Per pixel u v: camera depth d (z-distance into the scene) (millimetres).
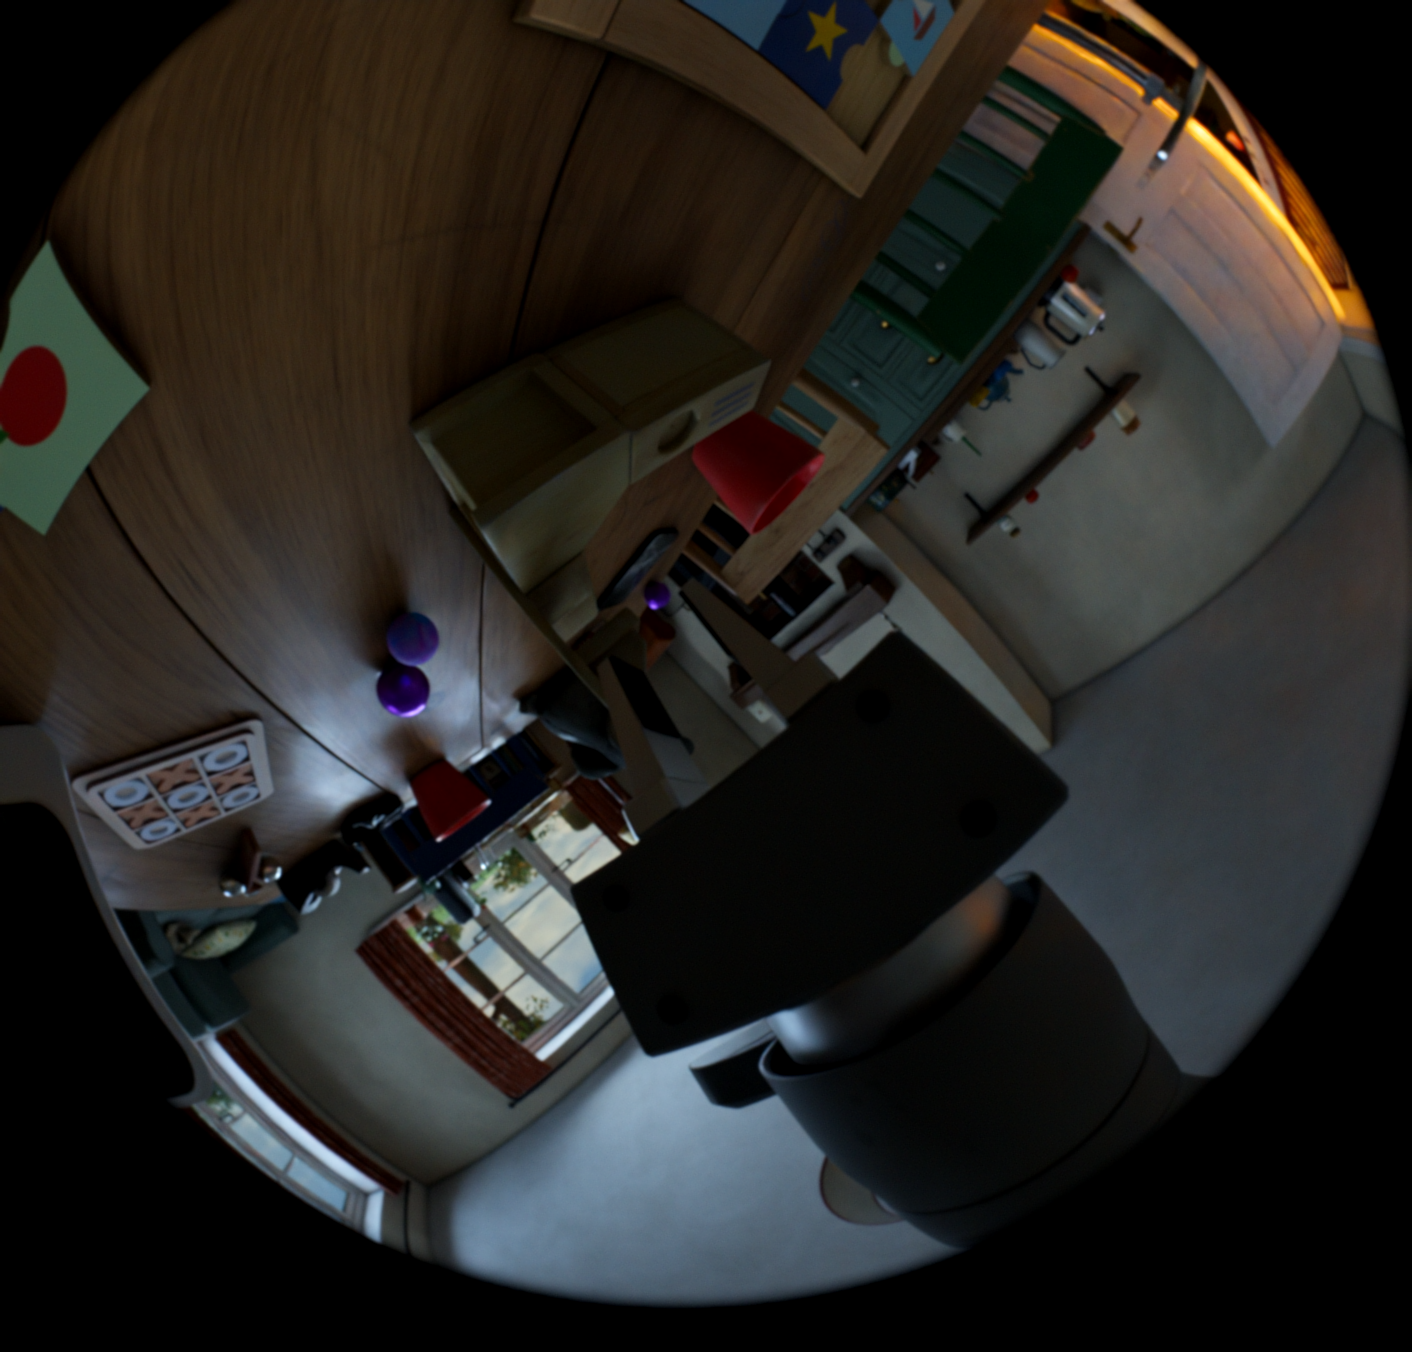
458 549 249
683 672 3532
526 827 2364
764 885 64
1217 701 705
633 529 447
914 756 62
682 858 75
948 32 80
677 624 2788
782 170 166
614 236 149
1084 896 739
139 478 65
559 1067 1338
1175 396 854
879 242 298
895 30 80
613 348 183
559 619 260
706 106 110
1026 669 1731
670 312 200
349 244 80
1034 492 1333
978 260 319
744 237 200
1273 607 578
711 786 121
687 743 787
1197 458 867
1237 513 780
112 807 80
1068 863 904
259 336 78
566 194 117
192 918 595
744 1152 570
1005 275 309
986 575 1728
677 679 3466
